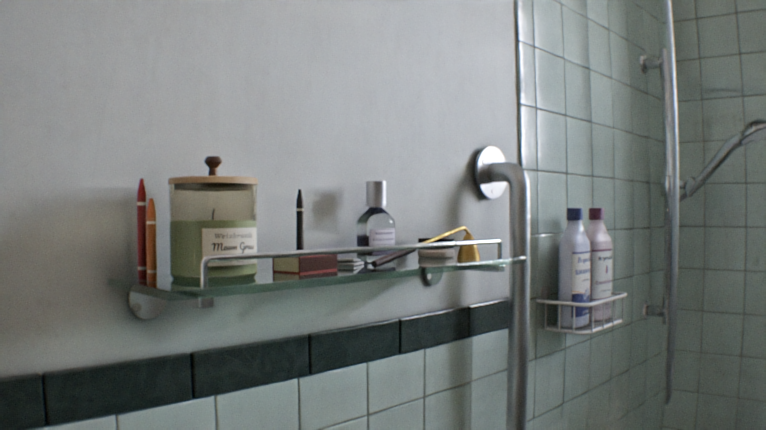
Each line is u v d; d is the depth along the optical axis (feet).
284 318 2.303
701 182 4.432
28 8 1.614
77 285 1.746
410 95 2.796
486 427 3.210
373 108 2.630
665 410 5.215
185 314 2.010
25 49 1.617
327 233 2.453
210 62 2.069
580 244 3.430
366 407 2.580
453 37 3.022
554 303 3.447
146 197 1.911
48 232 1.683
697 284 5.042
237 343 2.155
